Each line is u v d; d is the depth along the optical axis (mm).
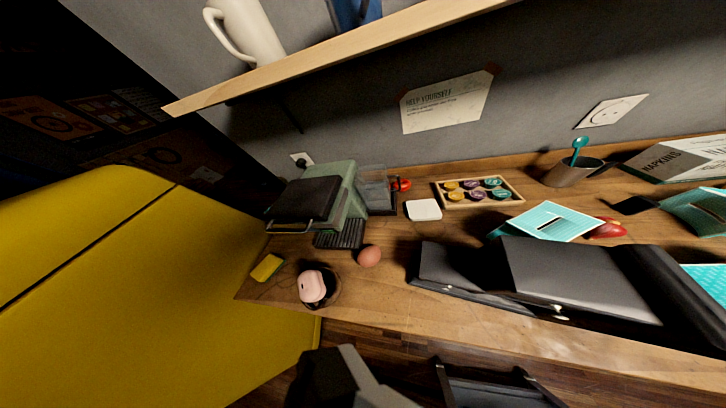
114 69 2396
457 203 473
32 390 262
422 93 364
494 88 343
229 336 535
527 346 247
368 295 356
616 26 252
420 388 725
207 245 560
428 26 156
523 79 324
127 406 332
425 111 400
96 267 350
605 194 391
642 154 387
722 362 199
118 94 2406
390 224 486
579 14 245
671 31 251
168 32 313
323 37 297
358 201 428
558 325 255
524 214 299
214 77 379
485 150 492
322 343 935
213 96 242
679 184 366
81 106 2113
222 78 379
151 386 366
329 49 179
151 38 324
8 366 252
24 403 254
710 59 274
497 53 294
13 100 1744
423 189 563
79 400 292
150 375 370
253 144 567
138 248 413
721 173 335
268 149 583
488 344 258
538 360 702
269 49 237
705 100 326
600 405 593
